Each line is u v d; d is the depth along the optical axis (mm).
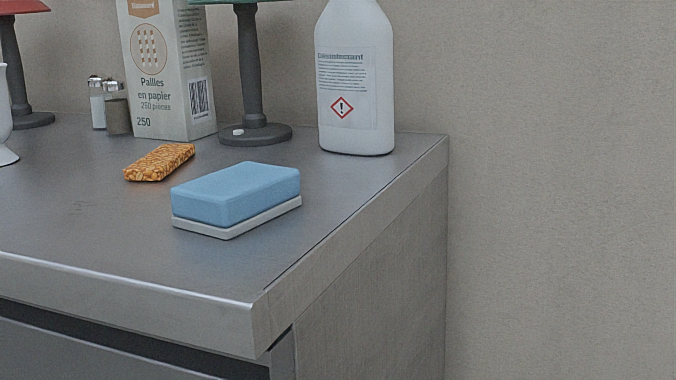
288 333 448
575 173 770
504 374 898
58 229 535
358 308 569
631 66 706
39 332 536
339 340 534
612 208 763
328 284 501
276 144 806
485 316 883
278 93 915
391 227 635
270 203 532
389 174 656
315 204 572
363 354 594
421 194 726
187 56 816
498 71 772
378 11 691
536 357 868
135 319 442
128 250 484
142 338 515
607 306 803
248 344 402
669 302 768
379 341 635
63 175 703
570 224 792
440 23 785
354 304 559
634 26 693
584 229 786
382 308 633
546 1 724
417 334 769
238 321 399
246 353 405
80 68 1067
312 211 555
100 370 515
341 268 523
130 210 576
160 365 480
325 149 760
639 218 753
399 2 799
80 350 518
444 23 783
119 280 438
